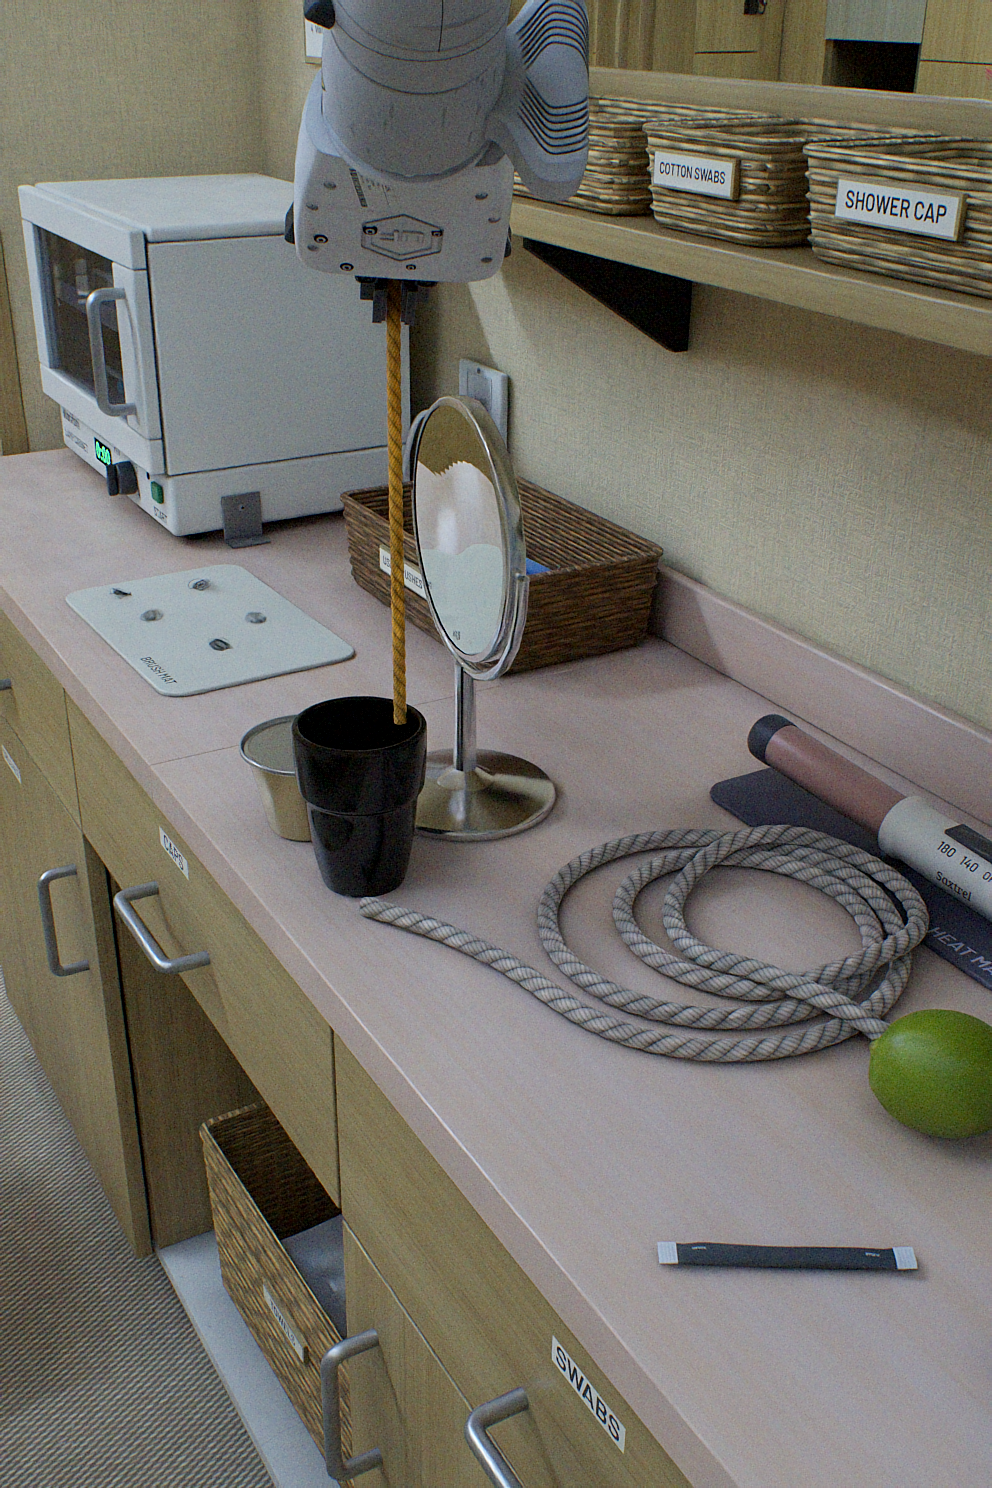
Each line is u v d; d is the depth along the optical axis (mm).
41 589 1382
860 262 808
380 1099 845
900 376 1009
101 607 1333
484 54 582
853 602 1098
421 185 647
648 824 1007
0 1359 1598
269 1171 1549
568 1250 666
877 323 785
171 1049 1521
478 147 642
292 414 1486
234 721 1140
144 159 1761
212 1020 1126
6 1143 1895
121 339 1426
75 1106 1752
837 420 1070
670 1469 635
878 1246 671
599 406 1324
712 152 883
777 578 1166
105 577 1412
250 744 979
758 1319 633
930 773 1045
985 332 725
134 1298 1674
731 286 878
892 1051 715
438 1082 767
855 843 980
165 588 1377
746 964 824
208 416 1444
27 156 1697
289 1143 1549
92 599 1350
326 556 1471
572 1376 700
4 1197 1811
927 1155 723
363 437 1535
